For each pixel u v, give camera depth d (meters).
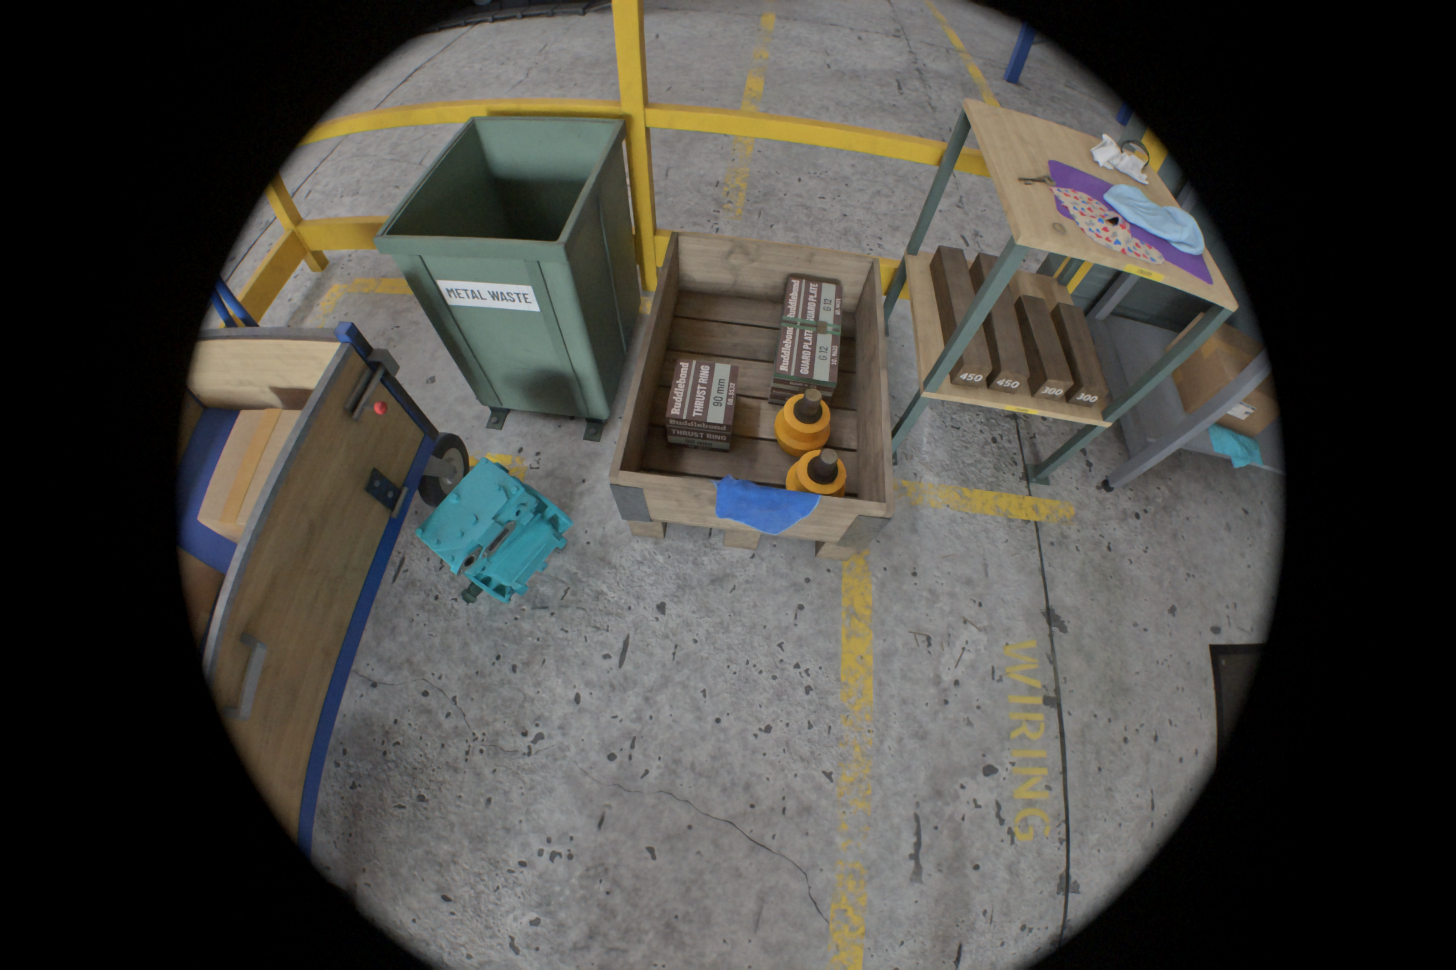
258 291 1.398
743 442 1.269
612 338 1.317
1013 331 1.166
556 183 1.243
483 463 0.960
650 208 1.400
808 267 1.374
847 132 1.149
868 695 1.146
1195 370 1.349
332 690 0.812
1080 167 0.905
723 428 1.152
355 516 0.849
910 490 1.399
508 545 1.047
